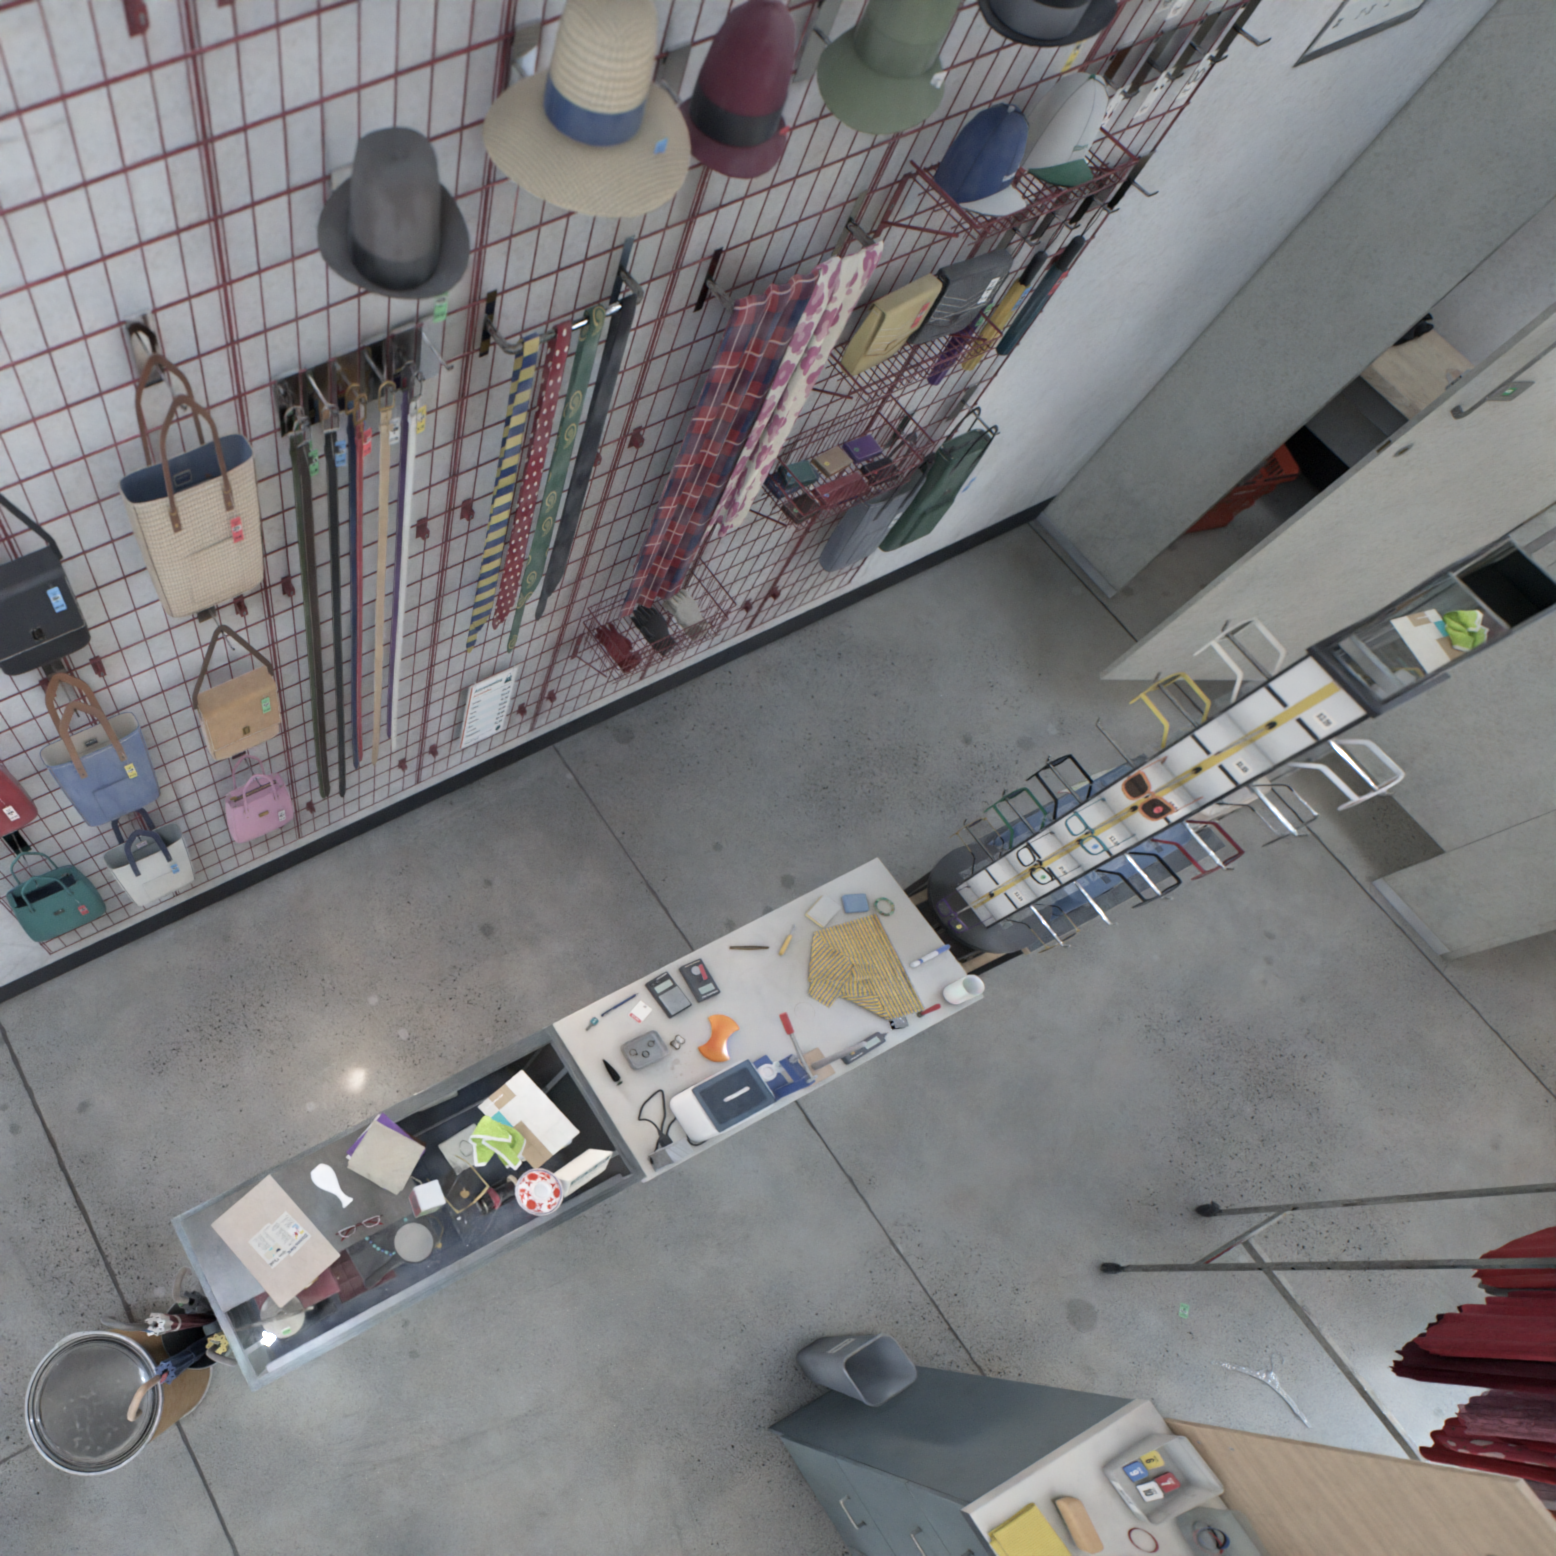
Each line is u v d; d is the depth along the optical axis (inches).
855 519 94.39
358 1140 64.38
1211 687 120.95
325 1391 96.96
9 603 52.89
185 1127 104.77
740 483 78.23
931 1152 103.94
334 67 41.66
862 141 58.87
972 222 59.12
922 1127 104.74
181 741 80.65
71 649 58.60
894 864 113.87
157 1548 92.85
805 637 123.15
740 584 104.31
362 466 59.38
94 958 110.18
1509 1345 64.65
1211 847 92.35
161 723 77.14
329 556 69.12
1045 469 115.91
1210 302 98.40
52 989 109.39
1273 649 106.48
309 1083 106.19
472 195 49.91
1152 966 110.13
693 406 72.29
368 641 80.71
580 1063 69.22
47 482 52.94
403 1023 108.20
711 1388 97.02
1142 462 114.21
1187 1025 108.09
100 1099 105.68
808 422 83.01
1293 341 97.03
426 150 40.28
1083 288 84.92
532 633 90.88
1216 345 102.74
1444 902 107.69
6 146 38.60
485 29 43.19
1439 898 107.94
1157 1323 98.82
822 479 85.32
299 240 47.67
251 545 57.47
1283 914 111.99
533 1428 95.95
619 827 115.31
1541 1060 106.89
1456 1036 107.70
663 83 48.35
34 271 43.17
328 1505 93.93
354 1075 106.46
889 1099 105.64
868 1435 82.11
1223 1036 107.71
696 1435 95.75
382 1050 107.29
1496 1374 65.55
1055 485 121.83
